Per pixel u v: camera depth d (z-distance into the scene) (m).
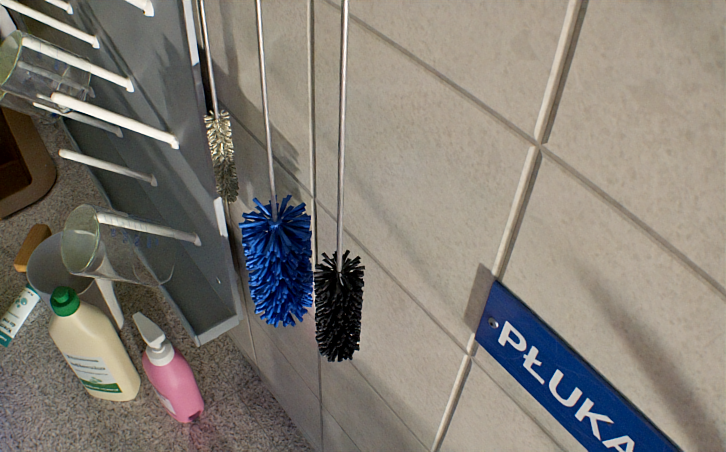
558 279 0.245
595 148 0.199
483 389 0.336
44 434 0.746
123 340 0.856
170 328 0.876
